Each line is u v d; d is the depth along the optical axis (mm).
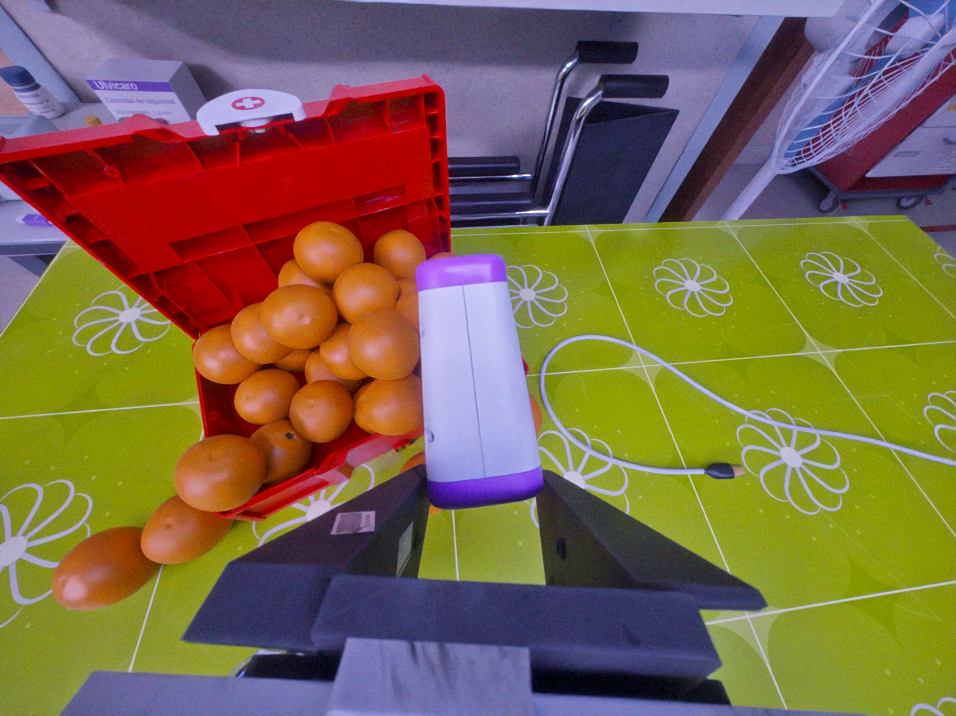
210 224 247
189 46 585
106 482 281
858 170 1737
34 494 273
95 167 207
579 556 80
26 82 548
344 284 243
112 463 288
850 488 316
